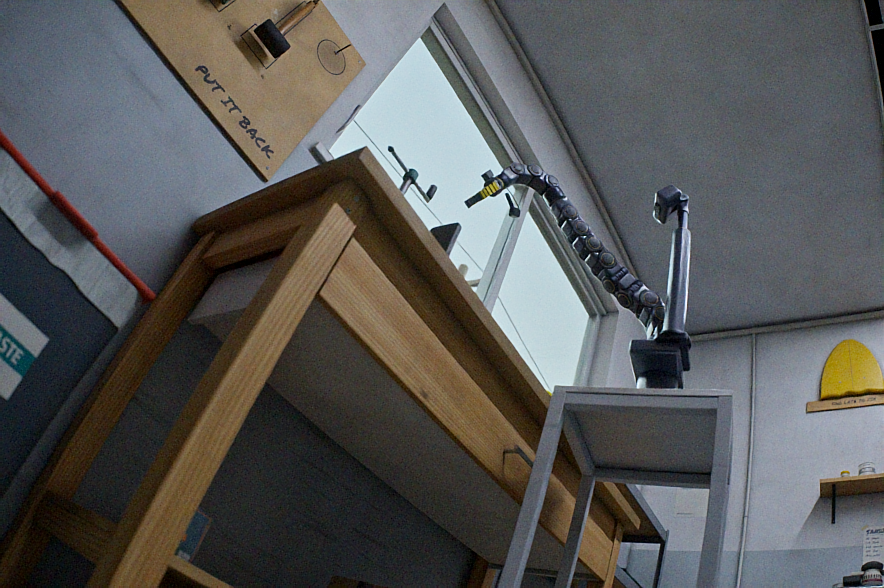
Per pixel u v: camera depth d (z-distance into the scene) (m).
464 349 1.217
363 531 1.570
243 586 1.230
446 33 2.430
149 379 1.142
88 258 0.750
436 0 2.265
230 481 1.262
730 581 2.705
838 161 2.632
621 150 3.085
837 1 2.050
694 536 3.007
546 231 3.065
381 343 1.004
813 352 3.343
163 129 1.234
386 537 1.638
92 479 0.997
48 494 0.843
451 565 1.856
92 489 0.992
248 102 1.433
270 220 1.111
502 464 1.257
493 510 1.441
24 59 0.954
